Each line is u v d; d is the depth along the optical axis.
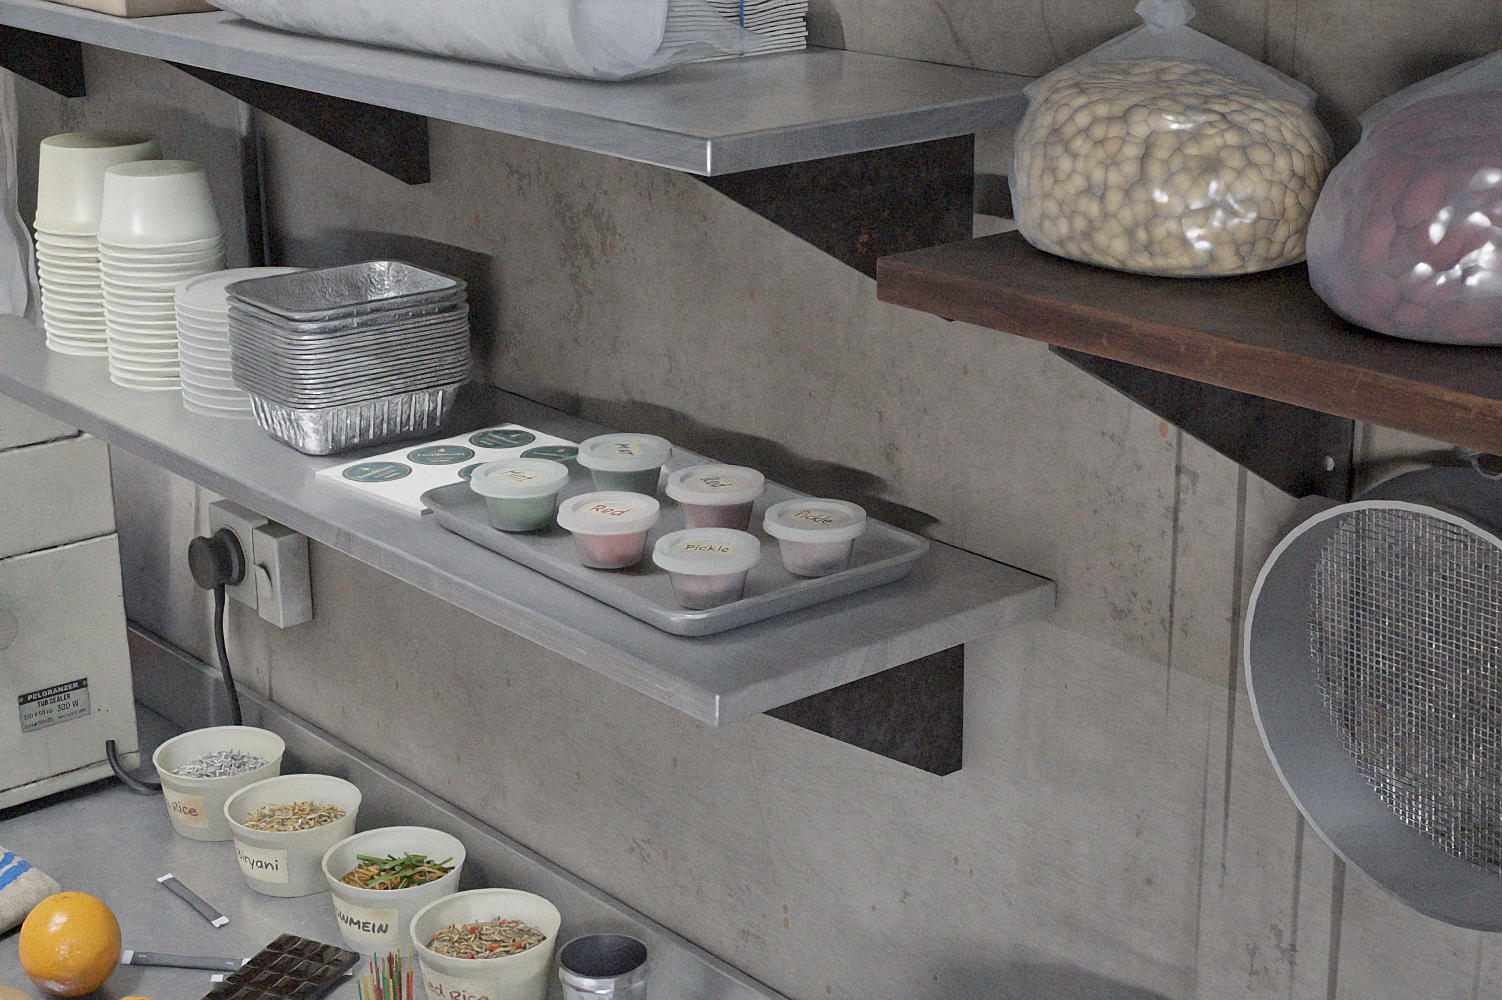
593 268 1.774
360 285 1.817
